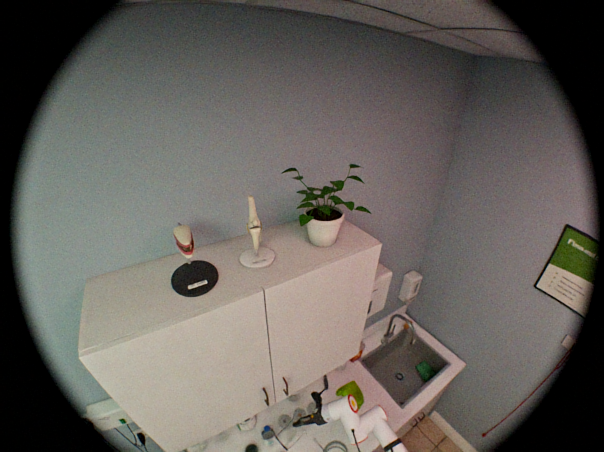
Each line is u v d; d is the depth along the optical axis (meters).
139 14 0.495
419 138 1.219
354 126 0.977
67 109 0.503
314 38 0.743
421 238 1.683
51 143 0.512
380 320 1.902
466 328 1.637
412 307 2.029
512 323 1.354
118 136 0.593
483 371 1.577
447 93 1.189
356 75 0.880
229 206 0.845
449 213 1.562
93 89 0.518
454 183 1.484
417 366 1.825
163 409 0.676
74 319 0.711
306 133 0.879
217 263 0.774
